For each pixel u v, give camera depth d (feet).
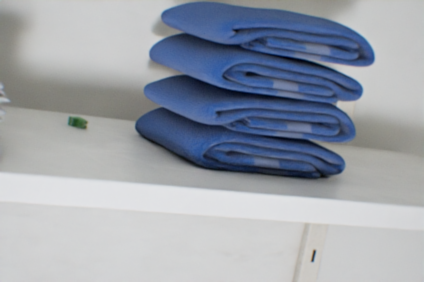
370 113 3.720
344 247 3.810
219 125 2.772
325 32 2.785
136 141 2.896
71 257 3.307
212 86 2.818
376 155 3.548
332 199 2.652
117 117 3.266
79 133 2.842
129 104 3.274
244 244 3.602
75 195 2.313
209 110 2.664
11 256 3.211
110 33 3.188
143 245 3.418
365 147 3.745
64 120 2.994
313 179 2.870
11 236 3.196
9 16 3.030
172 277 3.499
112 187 2.351
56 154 2.511
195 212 2.467
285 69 2.756
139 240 3.407
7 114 2.905
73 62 3.155
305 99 2.788
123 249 3.387
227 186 2.545
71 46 3.140
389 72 3.715
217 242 3.549
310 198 2.616
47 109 3.152
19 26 3.051
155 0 3.231
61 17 3.104
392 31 3.679
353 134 2.894
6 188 2.234
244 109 2.723
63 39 3.123
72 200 2.312
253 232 3.608
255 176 2.744
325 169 2.895
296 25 2.734
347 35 2.819
